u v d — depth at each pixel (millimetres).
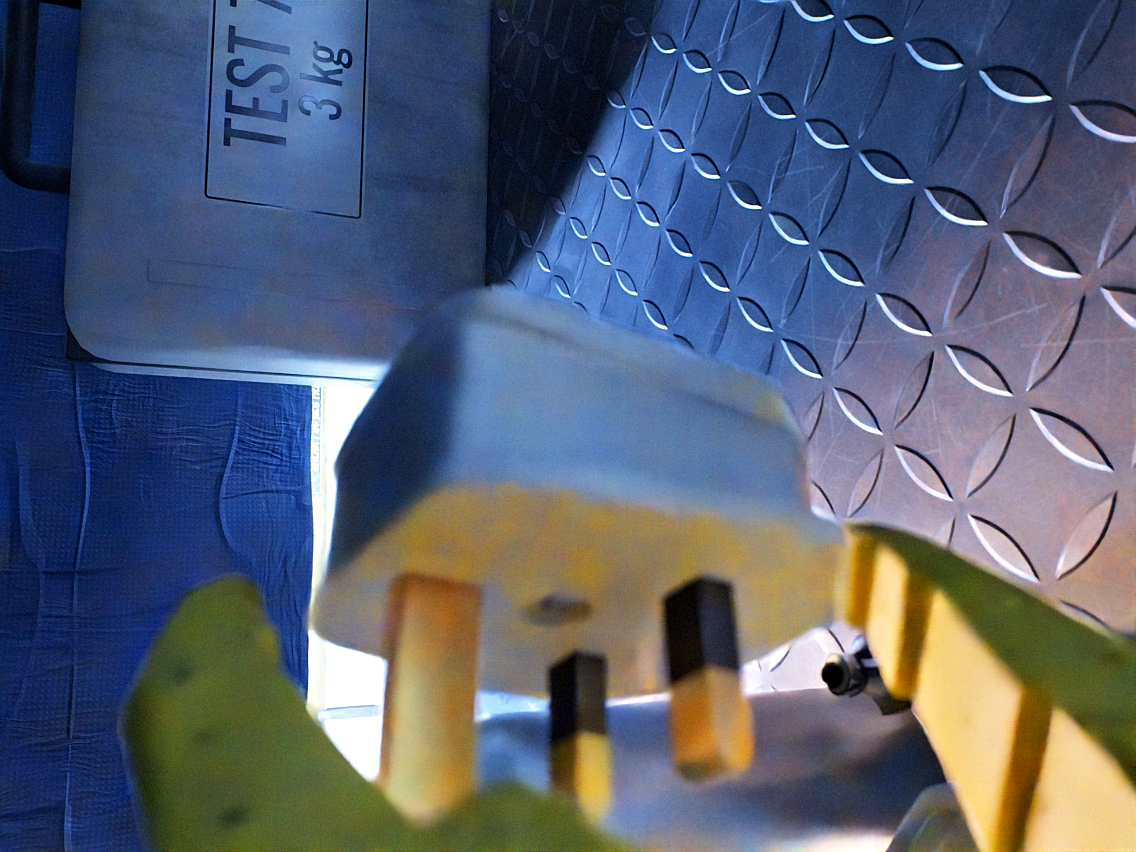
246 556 942
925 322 331
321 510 2274
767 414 97
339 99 676
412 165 695
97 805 851
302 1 670
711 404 95
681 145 490
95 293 604
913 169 339
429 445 80
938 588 87
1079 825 66
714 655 84
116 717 867
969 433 311
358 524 89
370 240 679
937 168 329
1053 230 285
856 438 360
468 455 75
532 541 82
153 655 82
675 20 501
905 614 91
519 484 74
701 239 468
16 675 840
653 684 114
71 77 967
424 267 694
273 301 648
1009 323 298
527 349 85
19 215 925
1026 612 81
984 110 311
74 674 859
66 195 944
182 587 916
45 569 869
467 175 714
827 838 282
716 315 452
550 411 83
